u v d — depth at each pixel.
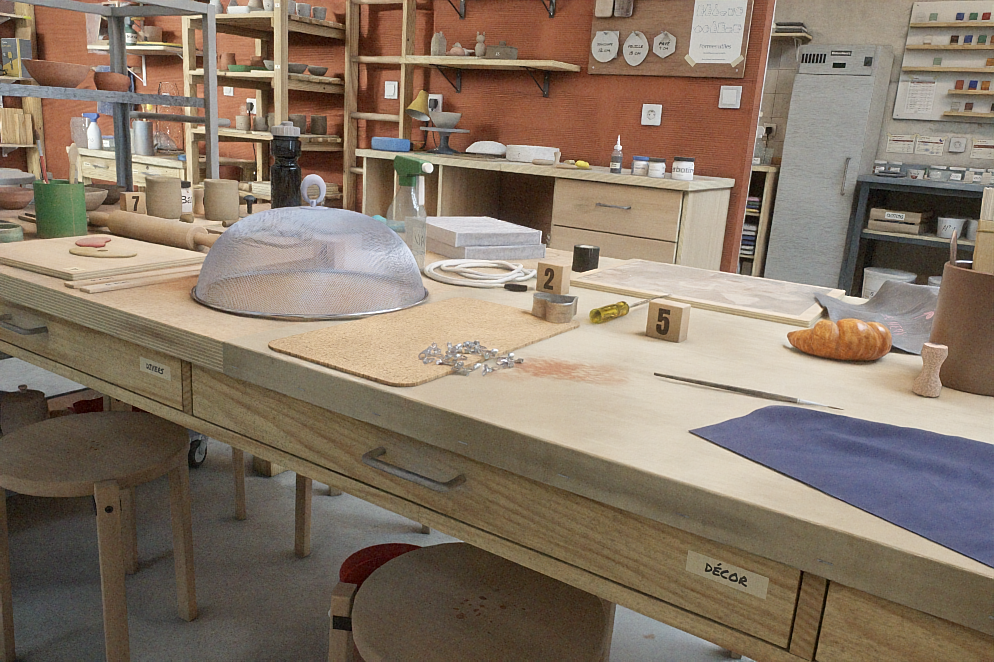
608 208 2.879
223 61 3.987
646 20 3.137
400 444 0.869
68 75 1.920
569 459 0.696
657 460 0.678
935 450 0.727
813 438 0.739
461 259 1.550
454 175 3.359
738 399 0.851
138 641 1.601
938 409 0.863
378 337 0.979
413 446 0.859
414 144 3.702
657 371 0.932
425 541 2.053
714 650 1.694
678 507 0.646
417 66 3.807
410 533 2.087
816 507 0.611
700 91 3.085
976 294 0.908
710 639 0.701
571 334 1.073
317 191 4.040
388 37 3.873
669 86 3.149
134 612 1.691
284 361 0.883
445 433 0.771
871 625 0.621
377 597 1.010
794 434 0.750
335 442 0.927
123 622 1.315
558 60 3.394
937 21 4.642
